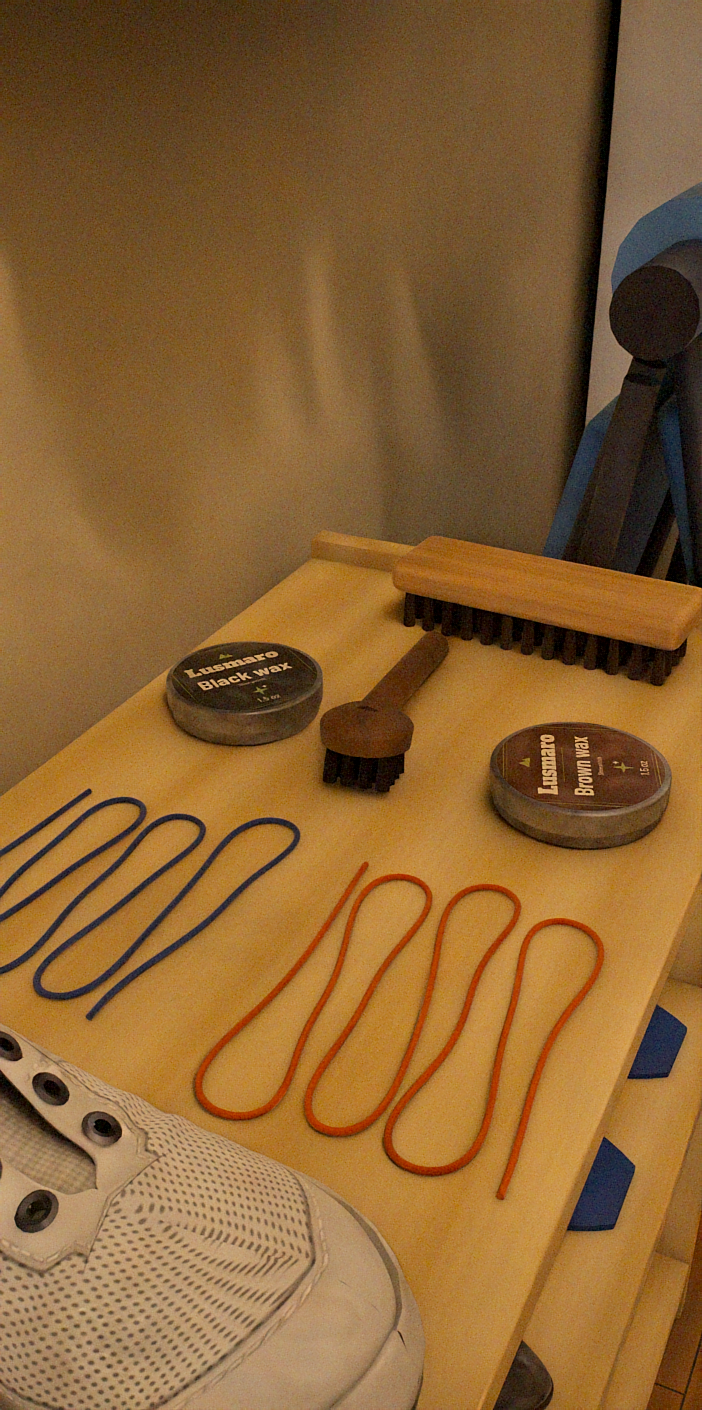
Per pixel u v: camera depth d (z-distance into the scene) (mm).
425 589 696
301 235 772
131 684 704
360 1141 403
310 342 810
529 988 462
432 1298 356
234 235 707
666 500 1214
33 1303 299
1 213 543
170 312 667
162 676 668
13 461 581
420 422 998
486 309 1075
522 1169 394
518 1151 397
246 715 596
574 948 481
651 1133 717
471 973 469
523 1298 356
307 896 508
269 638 706
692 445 830
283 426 800
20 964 475
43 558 614
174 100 634
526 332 1179
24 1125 335
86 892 509
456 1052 435
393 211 878
